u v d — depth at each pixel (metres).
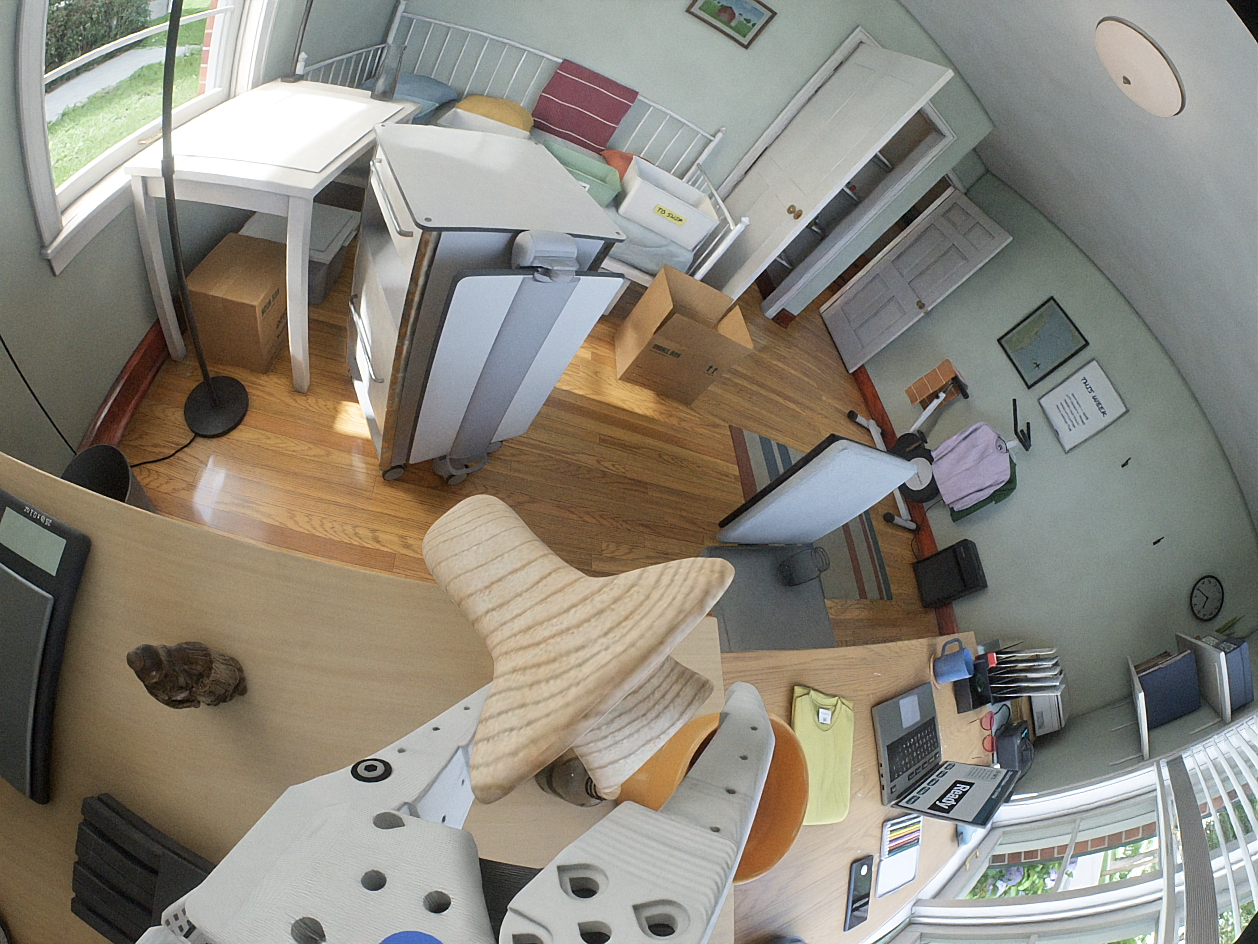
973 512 2.369
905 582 2.469
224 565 0.264
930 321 3.009
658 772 0.261
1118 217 0.919
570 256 0.685
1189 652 0.553
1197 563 0.859
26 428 0.374
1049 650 0.980
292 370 1.106
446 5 1.261
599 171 1.718
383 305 0.805
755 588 1.090
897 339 3.321
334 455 1.170
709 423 2.131
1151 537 1.204
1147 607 1.136
